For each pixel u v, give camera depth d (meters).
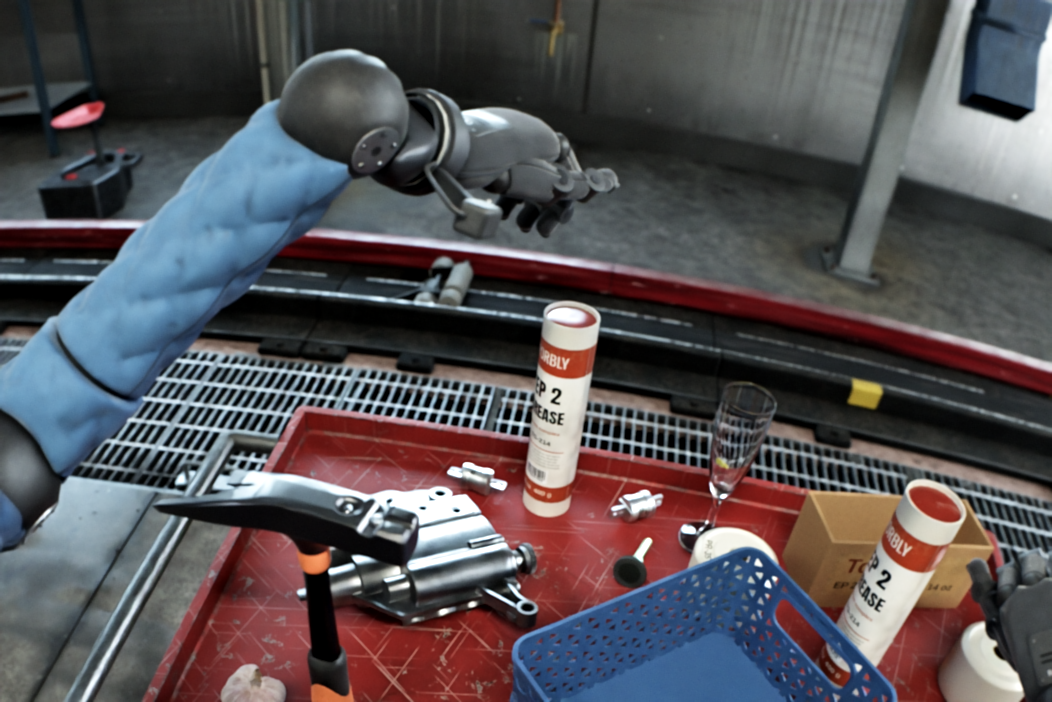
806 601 0.711
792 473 2.169
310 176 0.414
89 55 3.639
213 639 0.814
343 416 0.992
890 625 0.698
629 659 0.780
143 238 0.433
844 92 3.277
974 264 3.196
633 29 3.308
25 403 0.449
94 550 1.926
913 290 2.950
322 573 0.503
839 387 2.301
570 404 0.815
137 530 1.969
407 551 0.456
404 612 0.779
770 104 3.419
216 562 0.839
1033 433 2.221
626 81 3.505
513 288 2.672
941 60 3.026
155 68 3.826
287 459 0.971
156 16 3.601
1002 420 2.239
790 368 2.318
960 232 3.426
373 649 0.811
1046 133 3.102
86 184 2.967
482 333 2.448
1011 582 0.601
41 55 3.815
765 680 0.790
